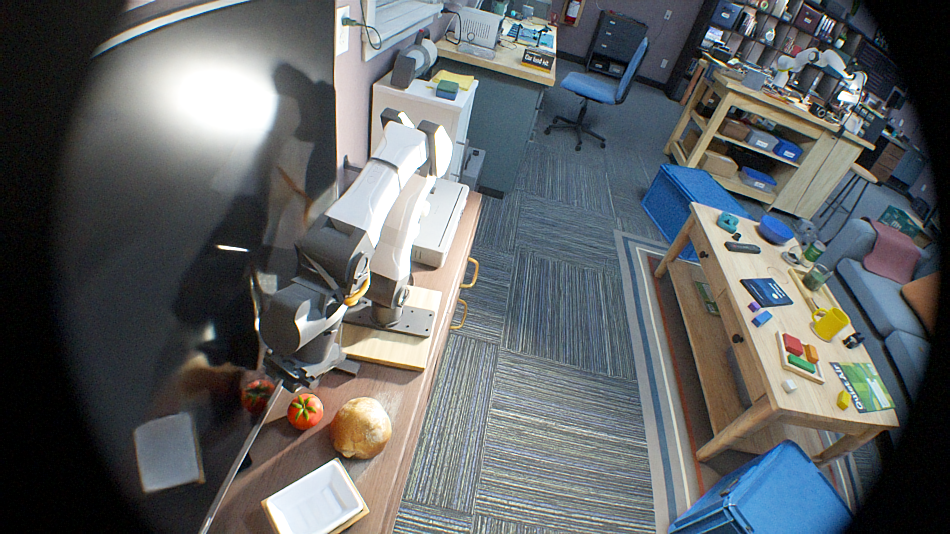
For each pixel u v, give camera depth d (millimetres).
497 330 1589
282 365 496
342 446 587
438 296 894
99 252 229
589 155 3110
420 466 1137
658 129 4058
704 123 2967
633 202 2685
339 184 1220
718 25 4524
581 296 1854
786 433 1343
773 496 949
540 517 1099
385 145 546
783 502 939
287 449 596
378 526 548
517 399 1378
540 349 1566
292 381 495
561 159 2935
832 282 2042
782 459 1042
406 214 660
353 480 588
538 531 1068
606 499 1176
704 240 1646
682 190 2303
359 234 479
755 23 4468
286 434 613
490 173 2223
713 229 1688
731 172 3012
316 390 683
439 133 575
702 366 1512
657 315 1872
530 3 3246
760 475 981
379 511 564
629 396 1491
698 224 1727
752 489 956
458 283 998
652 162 3316
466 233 1114
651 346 1711
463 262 1060
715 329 1694
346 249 468
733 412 1371
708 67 2823
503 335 1577
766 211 3153
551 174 2716
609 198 2647
